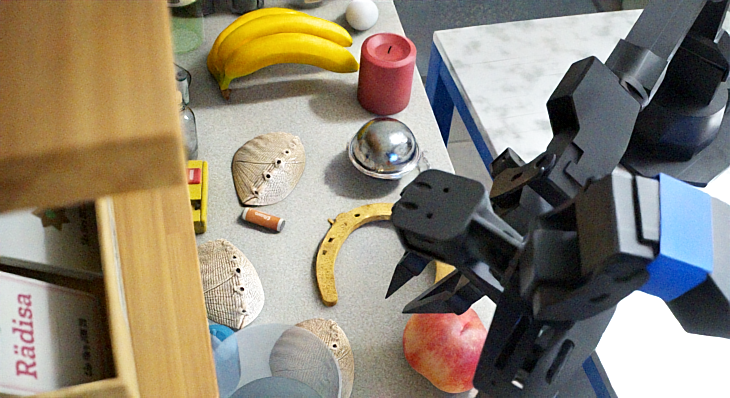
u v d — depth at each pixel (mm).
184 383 527
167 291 557
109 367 519
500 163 849
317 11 1267
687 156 1179
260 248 1038
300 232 1057
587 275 478
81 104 233
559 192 727
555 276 501
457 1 2716
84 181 235
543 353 560
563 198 732
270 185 1068
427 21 2645
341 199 1091
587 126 730
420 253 558
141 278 560
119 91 237
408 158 1079
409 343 936
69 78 237
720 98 1147
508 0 2754
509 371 552
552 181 720
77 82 237
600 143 736
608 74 737
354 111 1171
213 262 987
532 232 525
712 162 1187
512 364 554
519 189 770
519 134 1172
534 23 1298
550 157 730
